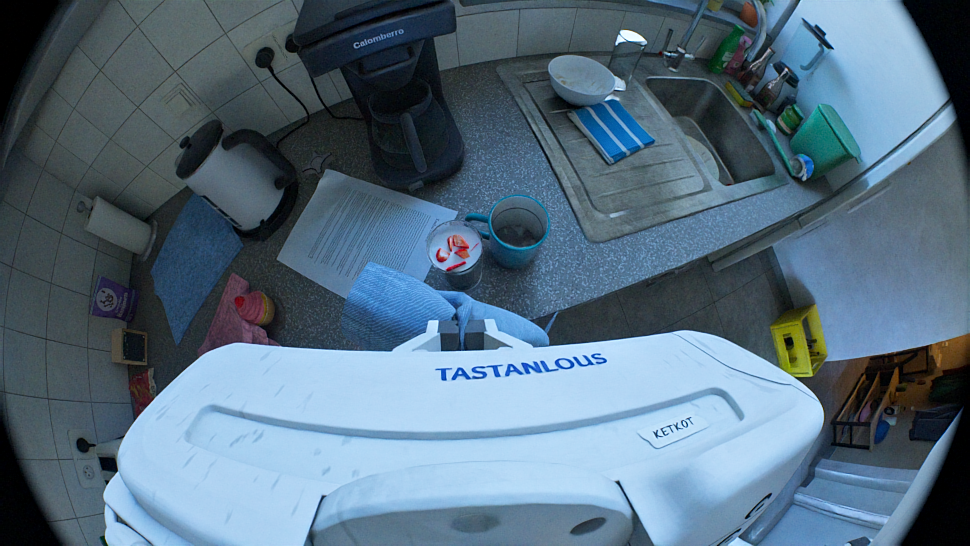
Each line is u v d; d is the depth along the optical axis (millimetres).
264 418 53
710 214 471
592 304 1337
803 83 455
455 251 345
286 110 533
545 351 89
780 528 734
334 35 202
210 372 63
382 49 237
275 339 428
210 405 50
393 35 225
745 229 461
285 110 531
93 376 263
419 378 75
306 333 431
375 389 69
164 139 388
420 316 155
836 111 371
